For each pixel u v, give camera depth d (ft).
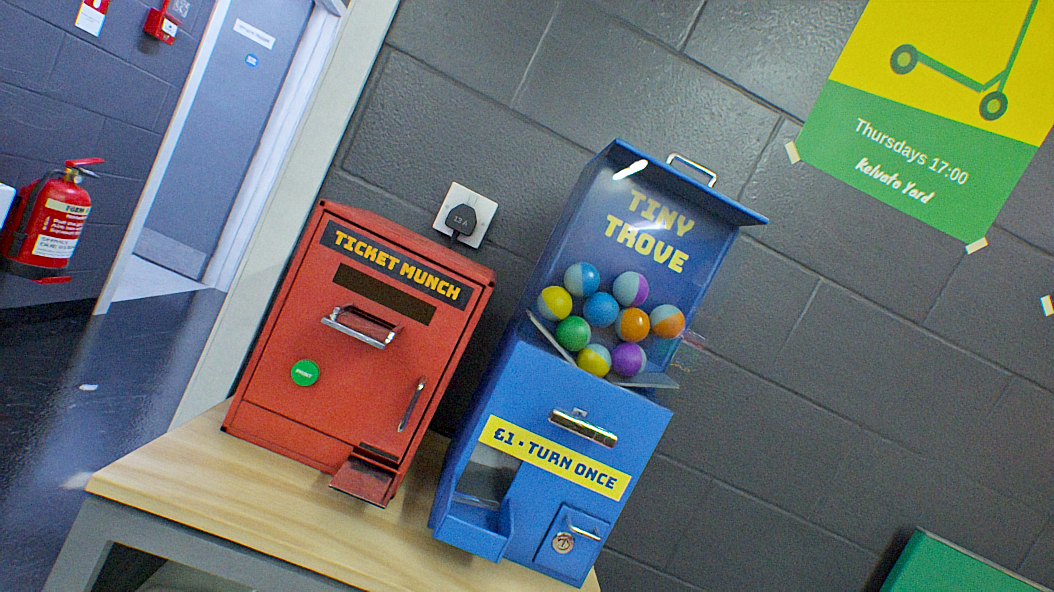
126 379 5.931
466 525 1.533
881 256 2.826
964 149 2.766
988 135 2.764
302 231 2.596
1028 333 2.949
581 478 1.767
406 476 2.009
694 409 2.881
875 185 2.762
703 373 2.854
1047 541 3.149
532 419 1.725
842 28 2.635
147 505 1.344
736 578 3.055
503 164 2.616
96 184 6.107
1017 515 3.112
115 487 1.331
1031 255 2.882
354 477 1.618
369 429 1.746
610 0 2.537
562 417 1.594
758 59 2.628
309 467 1.764
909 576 2.944
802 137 2.697
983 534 3.117
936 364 2.941
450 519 1.527
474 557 1.714
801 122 2.689
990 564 2.957
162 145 6.768
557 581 1.808
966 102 2.730
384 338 1.536
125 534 1.344
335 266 1.659
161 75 6.279
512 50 2.539
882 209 2.788
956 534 3.106
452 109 2.560
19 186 5.270
